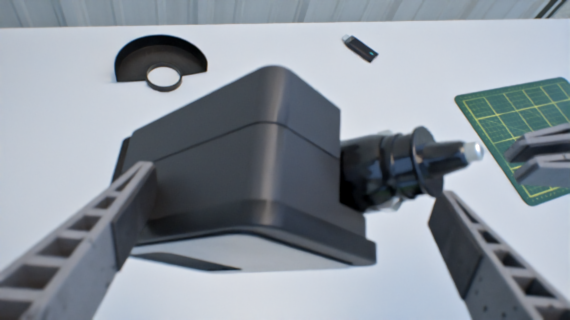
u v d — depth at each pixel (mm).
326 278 458
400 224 519
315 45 669
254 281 437
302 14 835
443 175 106
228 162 98
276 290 438
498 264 86
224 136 104
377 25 739
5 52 522
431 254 506
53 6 669
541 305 76
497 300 84
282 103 99
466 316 472
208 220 92
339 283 458
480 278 91
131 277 411
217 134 106
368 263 113
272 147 93
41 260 73
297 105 103
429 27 774
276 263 121
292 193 94
